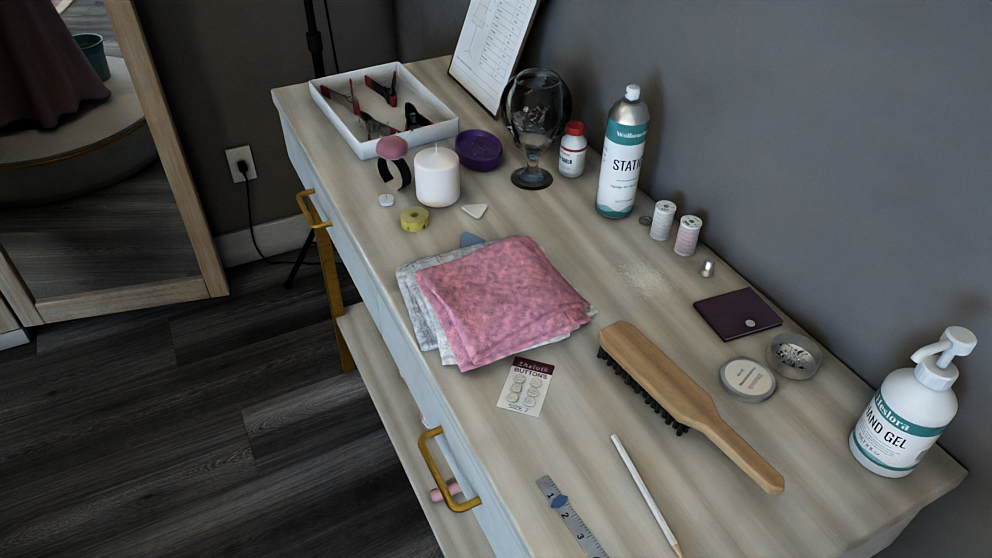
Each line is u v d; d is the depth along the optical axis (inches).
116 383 72.38
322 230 60.86
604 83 43.59
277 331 78.52
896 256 28.25
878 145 27.51
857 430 28.05
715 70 34.44
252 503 62.17
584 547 25.19
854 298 30.81
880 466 27.33
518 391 30.57
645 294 35.73
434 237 39.07
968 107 23.94
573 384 31.07
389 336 38.92
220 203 81.40
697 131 37.00
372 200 41.73
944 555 30.50
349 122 48.75
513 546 27.66
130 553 58.45
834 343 32.66
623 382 31.21
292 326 79.17
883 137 27.20
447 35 64.64
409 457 56.05
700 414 28.17
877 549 31.50
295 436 67.72
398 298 35.18
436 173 39.45
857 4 26.54
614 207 40.06
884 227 28.36
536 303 32.80
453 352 31.41
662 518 25.89
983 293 25.41
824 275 31.99
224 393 71.62
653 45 38.19
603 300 35.33
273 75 74.93
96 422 68.58
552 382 31.13
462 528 51.44
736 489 27.15
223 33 69.89
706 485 27.26
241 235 84.77
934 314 27.47
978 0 22.66
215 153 77.32
